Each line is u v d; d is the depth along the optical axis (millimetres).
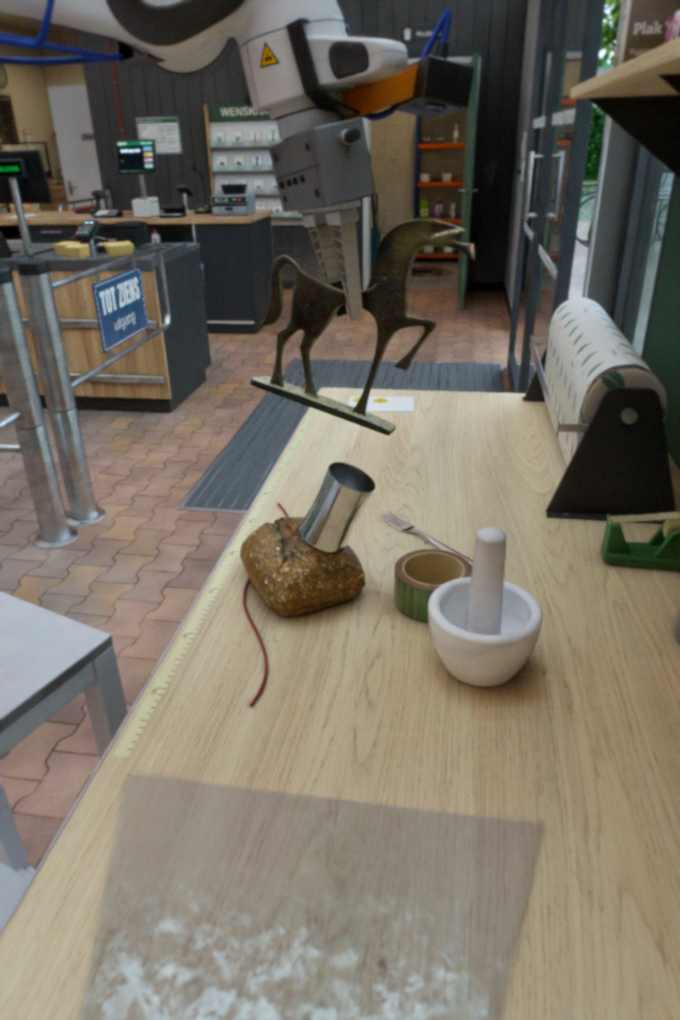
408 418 1541
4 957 534
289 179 637
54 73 12494
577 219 2505
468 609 779
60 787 1797
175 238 6331
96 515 3092
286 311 6767
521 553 1033
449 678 798
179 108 7129
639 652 830
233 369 5075
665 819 628
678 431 1290
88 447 3822
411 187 9206
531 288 3583
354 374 4888
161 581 2634
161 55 573
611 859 594
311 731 731
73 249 4044
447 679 796
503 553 736
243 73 6894
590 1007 494
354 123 559
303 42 539
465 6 6364
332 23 555
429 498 1197
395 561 1021
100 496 3284
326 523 886
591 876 581
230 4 533
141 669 2194
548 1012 492
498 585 750
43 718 825
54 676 827
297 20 533
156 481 3417
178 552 2818
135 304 3472
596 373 1069
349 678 801
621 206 2468
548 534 1080
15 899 1191
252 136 7079
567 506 1132
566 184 2505
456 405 1608
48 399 2812
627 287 2538
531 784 665
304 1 540
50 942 543
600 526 1098
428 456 1355
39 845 1649
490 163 6900
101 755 969
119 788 671
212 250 5673
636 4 1117
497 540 726
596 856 597
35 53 12246
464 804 647
